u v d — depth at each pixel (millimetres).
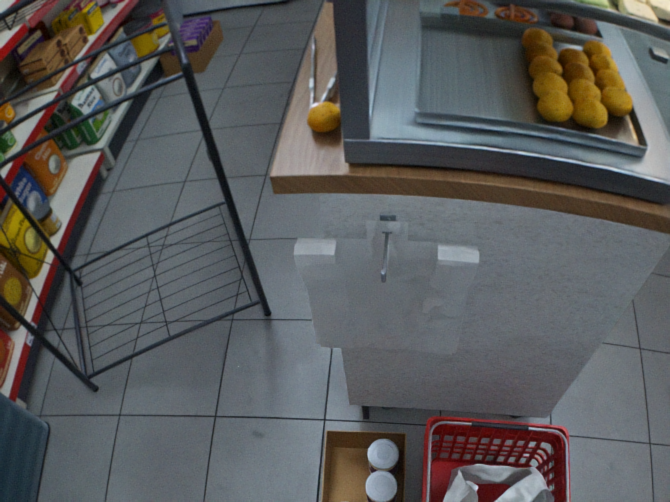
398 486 1466
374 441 1374
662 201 608
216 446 1488
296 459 1482
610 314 896
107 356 1548
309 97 663
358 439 1416
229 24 1962
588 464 1486
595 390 1531
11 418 1281
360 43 425
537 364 1118
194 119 1777
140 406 1513
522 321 958
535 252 757
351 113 529
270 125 1756
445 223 713
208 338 1557
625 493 1470
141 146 1750
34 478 1423
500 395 1290
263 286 1593
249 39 1916
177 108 1799
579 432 1504
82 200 1557
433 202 671
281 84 1818
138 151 1744
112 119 1626
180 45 720
